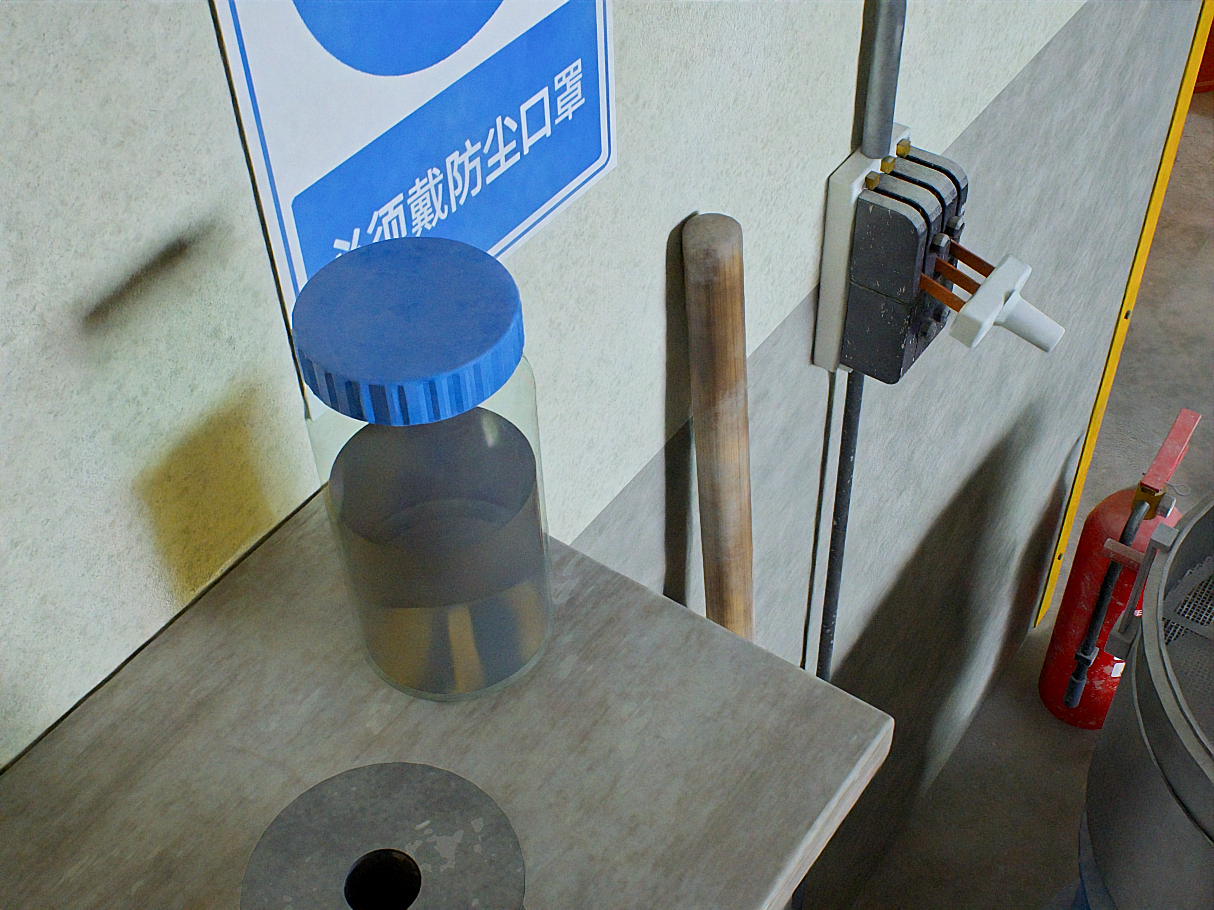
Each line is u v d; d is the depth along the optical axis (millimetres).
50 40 414
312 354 431
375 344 433
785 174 854
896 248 913
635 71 675
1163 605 1438
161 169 467
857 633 1407
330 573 573
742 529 900
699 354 808
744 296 793
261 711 530
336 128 522
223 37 462
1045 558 2101
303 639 551
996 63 1077
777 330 939
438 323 439
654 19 670
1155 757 1313
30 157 424
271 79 486
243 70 475
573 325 723
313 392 442
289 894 426
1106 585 1895
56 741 523
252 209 508
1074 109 1295
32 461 472
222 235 501
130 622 542
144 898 481
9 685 504
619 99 673
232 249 508
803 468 1087
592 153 668
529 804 501
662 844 489
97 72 431
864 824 1807
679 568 966
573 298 712
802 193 884
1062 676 2090
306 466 592
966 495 1546
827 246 940
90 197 448
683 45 701
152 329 492
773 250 883
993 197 1202
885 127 898
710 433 843
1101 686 2058
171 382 509
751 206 834
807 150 865
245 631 555
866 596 1379
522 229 646
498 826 439
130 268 473
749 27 747
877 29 856
